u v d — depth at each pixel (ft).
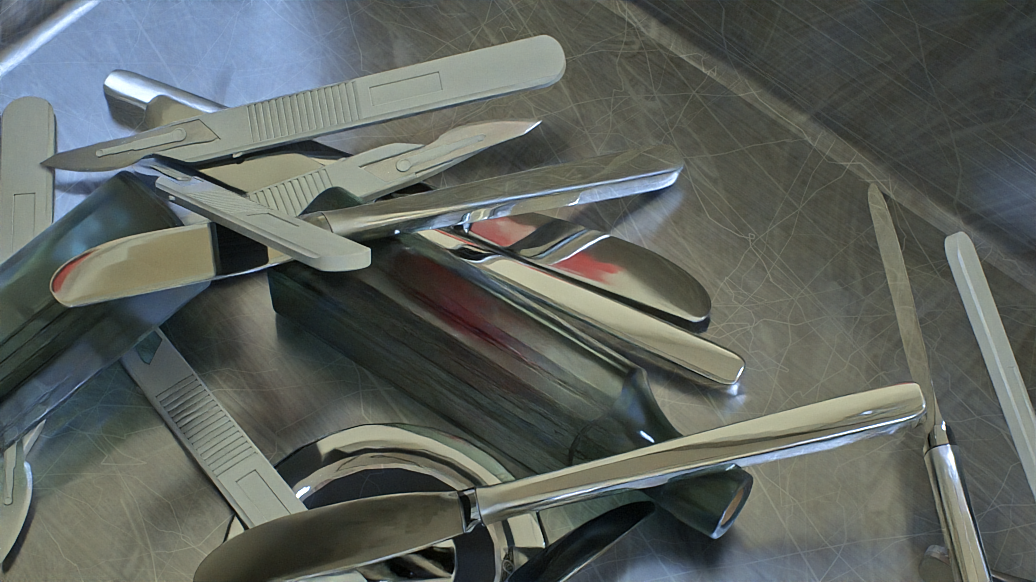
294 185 2.260
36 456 2.146
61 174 2.332
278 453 2.147
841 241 2.279
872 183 2.145
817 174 2.325
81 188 2.321
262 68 2.408
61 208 2.308
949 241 2.013
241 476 2.113
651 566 2.078
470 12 2.449
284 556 2.059
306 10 2.452
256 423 2.165
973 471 2.131
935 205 2.292
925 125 2.239
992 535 2.093
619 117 2.368
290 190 2.257
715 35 2.385
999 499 2.114
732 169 2.330
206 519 2.108
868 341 2.212
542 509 2.035
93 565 2.082
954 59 2.154
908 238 2.280
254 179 2.295
